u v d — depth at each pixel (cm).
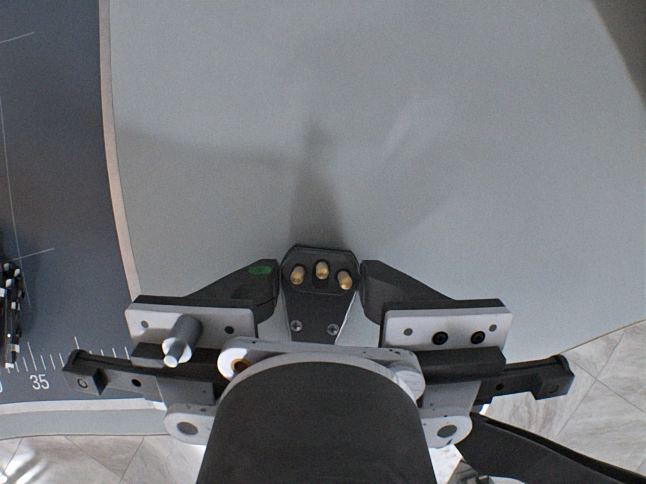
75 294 20.6
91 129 20.0
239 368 9.5
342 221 20.3
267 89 19.9
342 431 6.2
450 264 20.4
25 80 19.8
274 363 8.3
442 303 11.4
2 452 114.0
